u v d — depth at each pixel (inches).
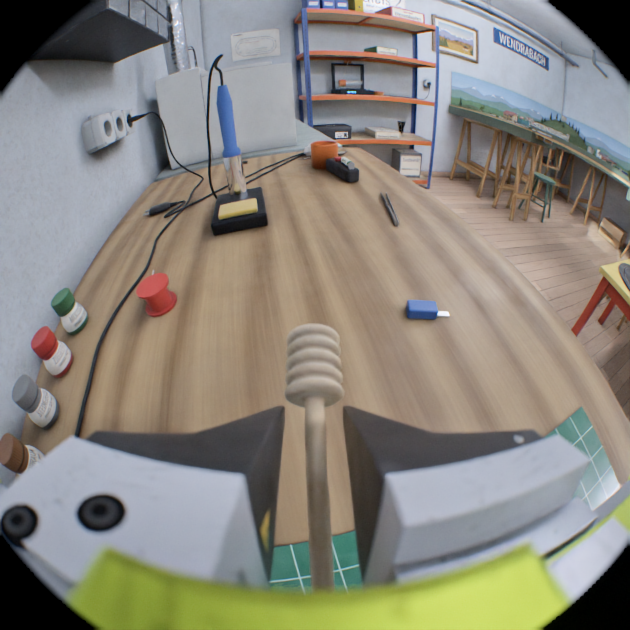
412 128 96.29
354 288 11.95
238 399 8.48
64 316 9.88
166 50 19.76
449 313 10.69
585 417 6.45
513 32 56.94
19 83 4.18
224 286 12.45
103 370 9.19
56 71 7.01
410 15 50.09
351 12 48.78
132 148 22.95
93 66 11.22
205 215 18.29
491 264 13.03
